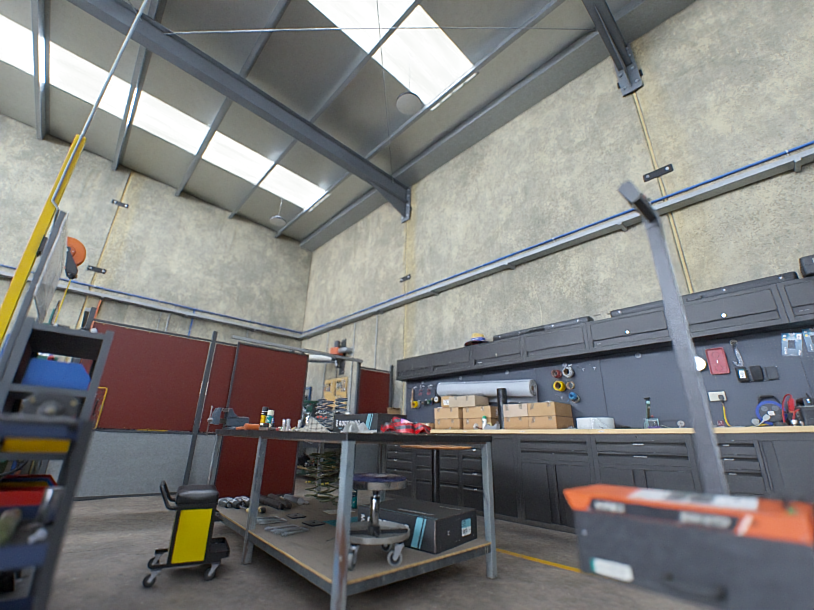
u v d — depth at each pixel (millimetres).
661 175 4061
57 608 1623
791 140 3266
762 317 2953
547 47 5034
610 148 4605
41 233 2917
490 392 4693
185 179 7747
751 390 3042
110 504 3941
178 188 8043
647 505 988
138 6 4721
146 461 3829
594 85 5012
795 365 2878
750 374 3073
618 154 4506
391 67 5465
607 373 3941
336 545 1645
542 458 3666
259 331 8926
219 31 4797
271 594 1911
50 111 6379
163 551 2228
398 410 5998
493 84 5613
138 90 5939
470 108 6042
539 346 4360
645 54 4559
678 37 4292
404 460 5077
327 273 9552
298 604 1809
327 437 1913
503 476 3924
